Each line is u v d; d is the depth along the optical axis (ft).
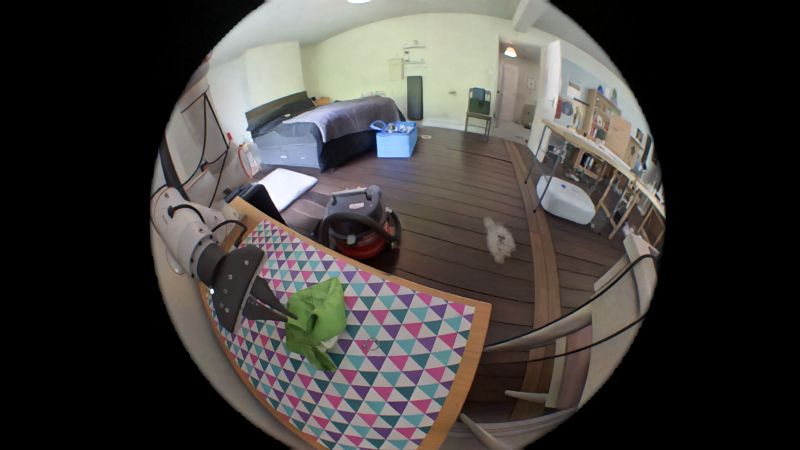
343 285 0.873
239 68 3.302
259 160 7.977
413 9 4.069
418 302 0.802
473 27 4.489
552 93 4.246
